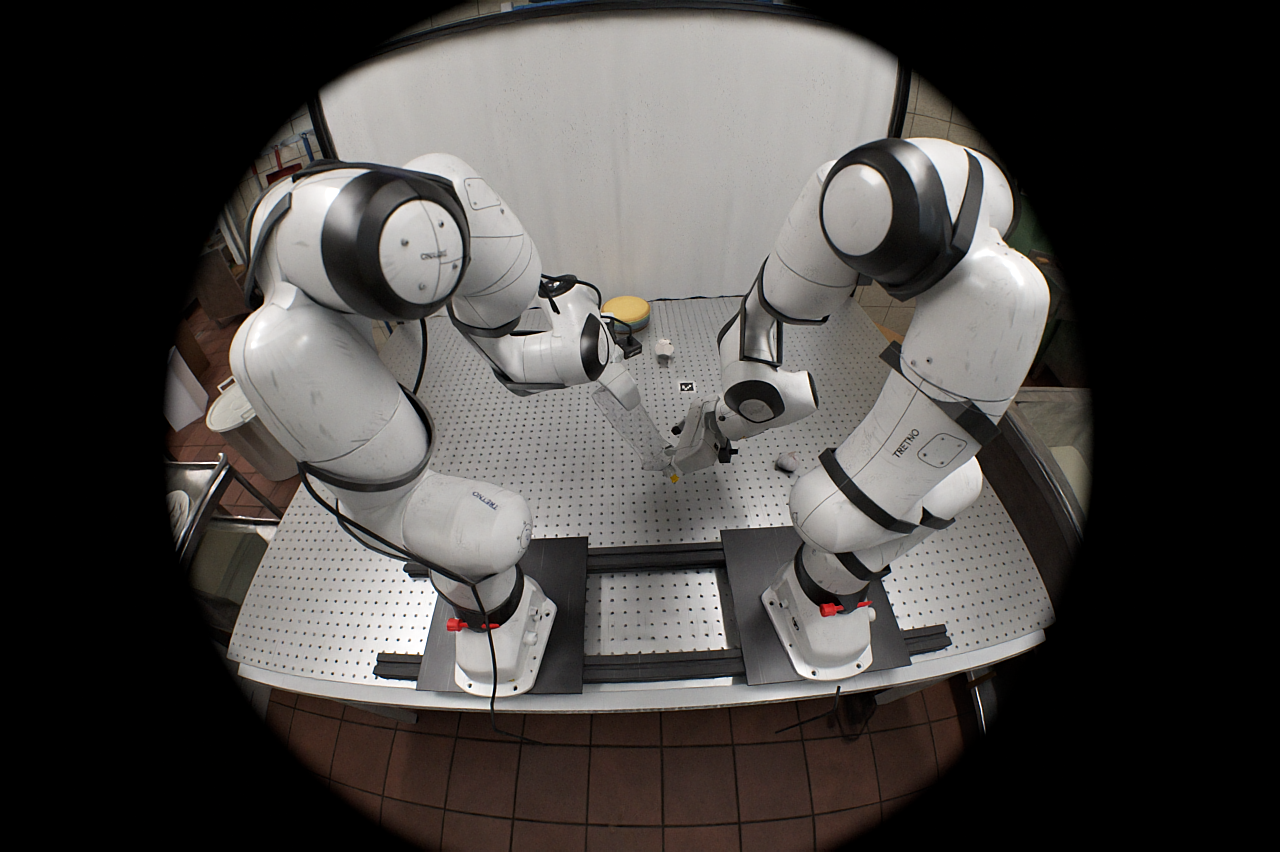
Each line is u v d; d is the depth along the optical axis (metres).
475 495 0.449
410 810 1.173
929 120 1.485
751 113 1.090
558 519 0.917
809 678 0.623
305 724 1.350
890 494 0.394
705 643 0.723
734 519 0.893
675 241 1.390
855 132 1.110
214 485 1.110
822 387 1.170
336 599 0.803
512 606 0.622
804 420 1.084
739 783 1.224
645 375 1.249
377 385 0.317
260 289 0.288
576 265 1.440
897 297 0.321
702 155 1.182
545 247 1.395
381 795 1.200
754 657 0.659
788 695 0.655
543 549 0.818
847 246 0.305
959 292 0.283
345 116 1.027
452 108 1.052
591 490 0.967
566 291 0.619
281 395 0.260
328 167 0.253
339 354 0.280
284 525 0.935
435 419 1.166
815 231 0.394
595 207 1.292
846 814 1.110
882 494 0.398
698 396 1.171
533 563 0.799
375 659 0.719
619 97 1.056
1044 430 1.200
